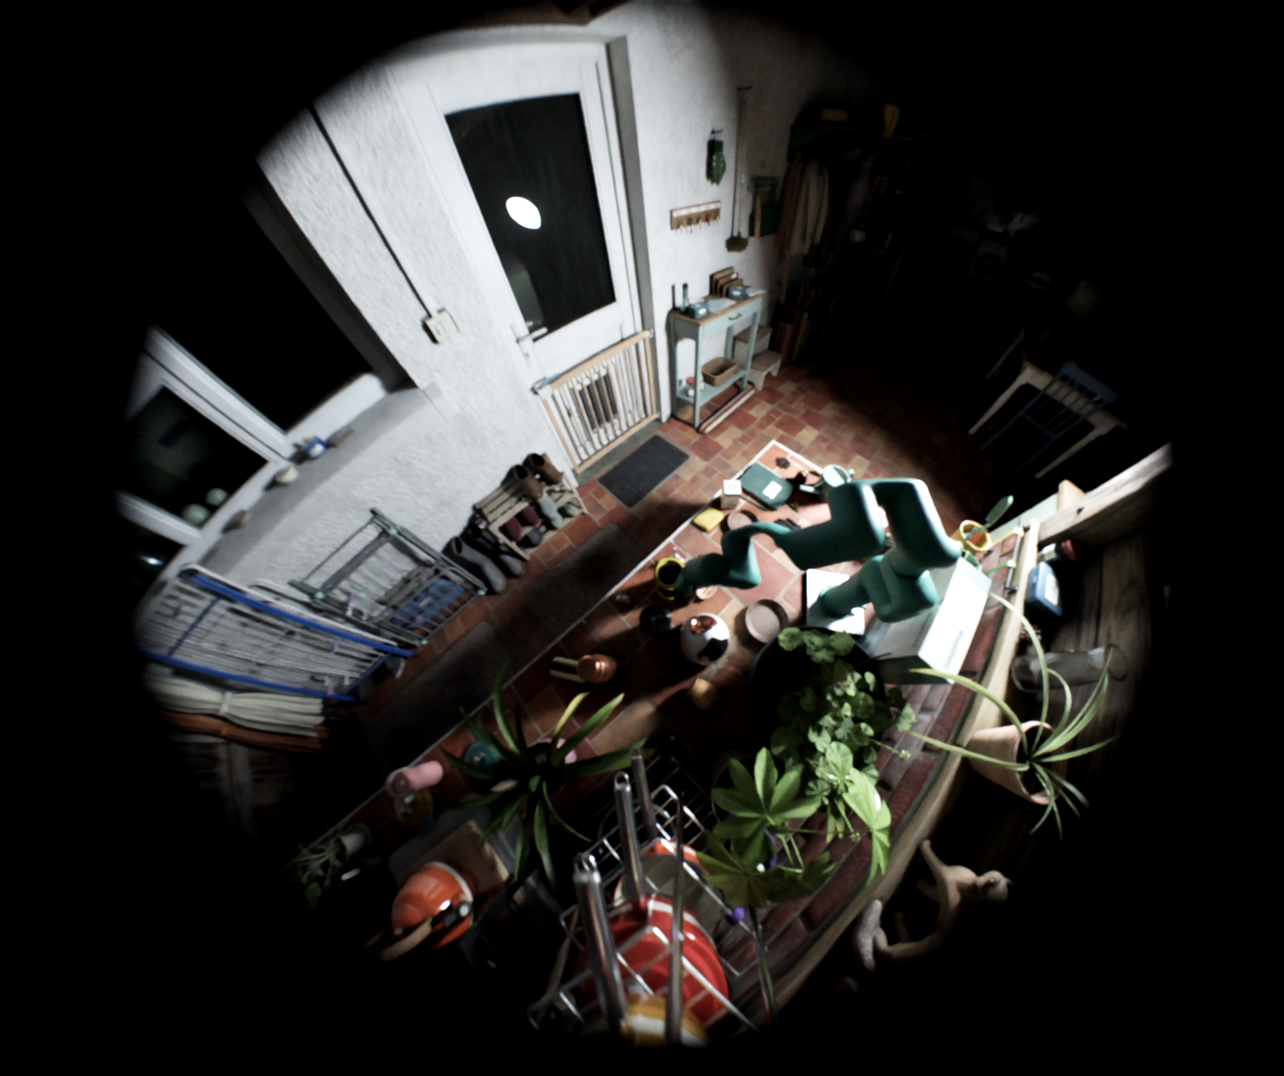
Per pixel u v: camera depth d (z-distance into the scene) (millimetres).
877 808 276
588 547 1801
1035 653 425
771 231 1623
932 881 278
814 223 1698
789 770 526
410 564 1439
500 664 1482
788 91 958
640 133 833
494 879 460
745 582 592
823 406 2229
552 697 851
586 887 164
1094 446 1668
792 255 1863
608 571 1703
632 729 783
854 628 825
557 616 1595
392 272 699
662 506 1901
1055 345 1312
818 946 271
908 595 499
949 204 3350
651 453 2146
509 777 597
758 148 1153
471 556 1536
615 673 815
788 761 512
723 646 715
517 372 1247
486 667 1479
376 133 429
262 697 921
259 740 893
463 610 1678
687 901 392
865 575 659
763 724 640
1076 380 1036
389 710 1375
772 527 557
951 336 2726
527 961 337
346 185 470
